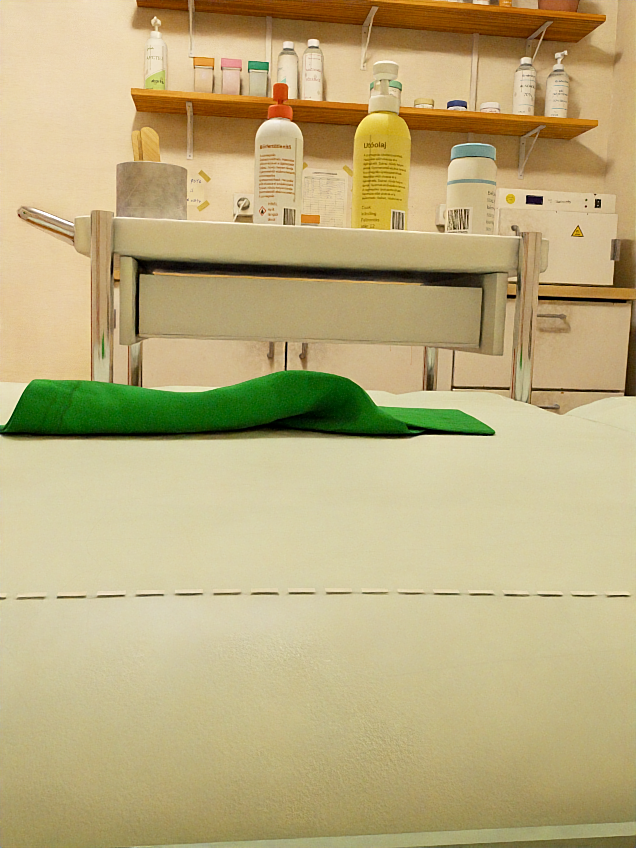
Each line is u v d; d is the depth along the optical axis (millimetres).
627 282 2554
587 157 2695
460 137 2634
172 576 183
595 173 2706
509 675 159
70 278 2538
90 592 173
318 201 2602
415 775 143
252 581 182
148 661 155
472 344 887
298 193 851
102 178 2512
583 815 142
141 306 838
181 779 138
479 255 833
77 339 2564
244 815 136
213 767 140
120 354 2147
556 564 206
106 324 778
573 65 2651
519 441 422
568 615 177
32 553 197
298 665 157
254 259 809
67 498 274
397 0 2363
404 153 857
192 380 2179
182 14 2481
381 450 375
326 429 420
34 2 2425
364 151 854
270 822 136
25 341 2545
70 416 382
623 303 2304
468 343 887
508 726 150
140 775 138
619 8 2634
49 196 2499
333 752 144
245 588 178
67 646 157
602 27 2647
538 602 181
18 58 2439
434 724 149
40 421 379
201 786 138
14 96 2451
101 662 154
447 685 156
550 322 2284
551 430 465
